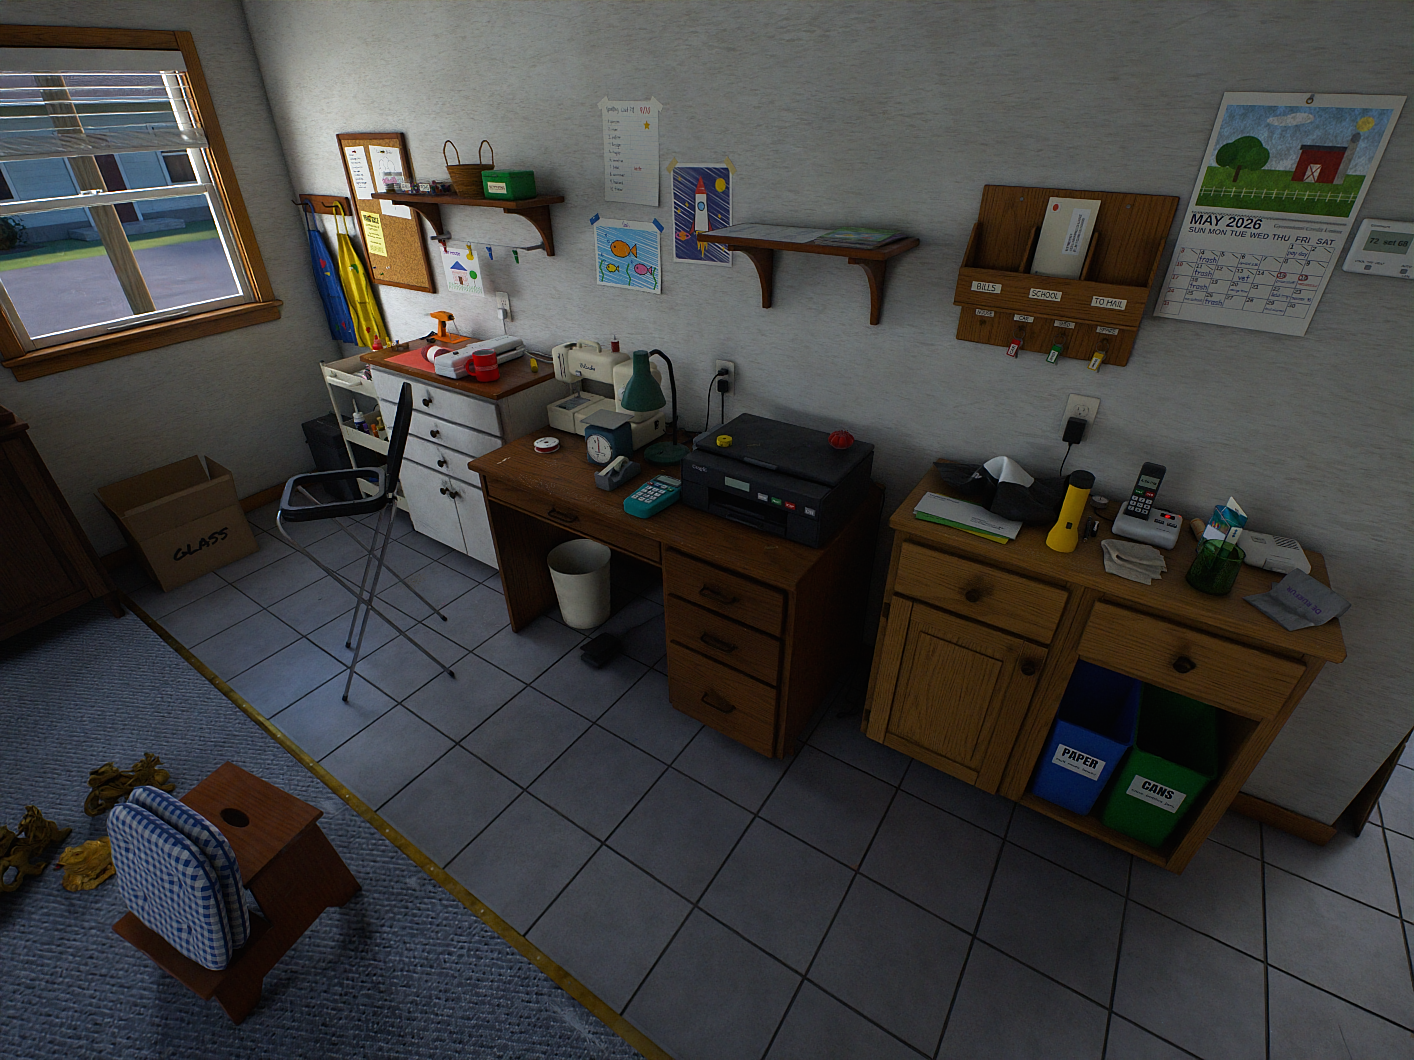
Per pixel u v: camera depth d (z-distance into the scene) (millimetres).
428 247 2720
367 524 3224
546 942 1578
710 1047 1392
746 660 1812
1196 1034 1389
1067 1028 1409
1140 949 1544
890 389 1882
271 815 1480
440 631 2549
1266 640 1243
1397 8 1050
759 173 1808
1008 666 1613
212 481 2766
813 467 1719
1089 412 1612
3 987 1464
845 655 2229
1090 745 1623
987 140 1478
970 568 1540
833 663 2125
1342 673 1551
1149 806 1610
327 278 3190
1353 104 1129
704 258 2022
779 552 1685
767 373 2086
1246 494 1503
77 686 2293
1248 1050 1359
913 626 1720
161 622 2596
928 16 1431
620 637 2516
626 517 1836
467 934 1593
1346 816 1826
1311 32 1121
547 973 1517
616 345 2161
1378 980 1462
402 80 2382
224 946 1297
